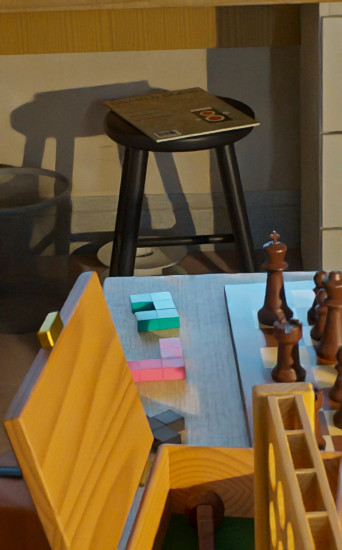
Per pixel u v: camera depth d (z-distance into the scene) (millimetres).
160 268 3287
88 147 3452
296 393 705
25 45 3291
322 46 2710
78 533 884
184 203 3486
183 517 1079
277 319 1252
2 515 1696
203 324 1396
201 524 1024
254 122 2837
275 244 1337
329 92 2742
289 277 1489
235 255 3500
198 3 2651
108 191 3494
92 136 3442
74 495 892
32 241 3301
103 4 2655
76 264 3486
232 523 1069
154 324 1385
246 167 3464
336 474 1052
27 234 3298
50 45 3290
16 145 3454
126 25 3269
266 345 1321
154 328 1387
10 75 3389
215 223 3504
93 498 922
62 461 885
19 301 3298
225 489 1071
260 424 710
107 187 3490
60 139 3446
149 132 2805
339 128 2769
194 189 3488
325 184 2812
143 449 1041
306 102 3137
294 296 1415
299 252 3501
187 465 1068
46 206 3045
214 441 1195
